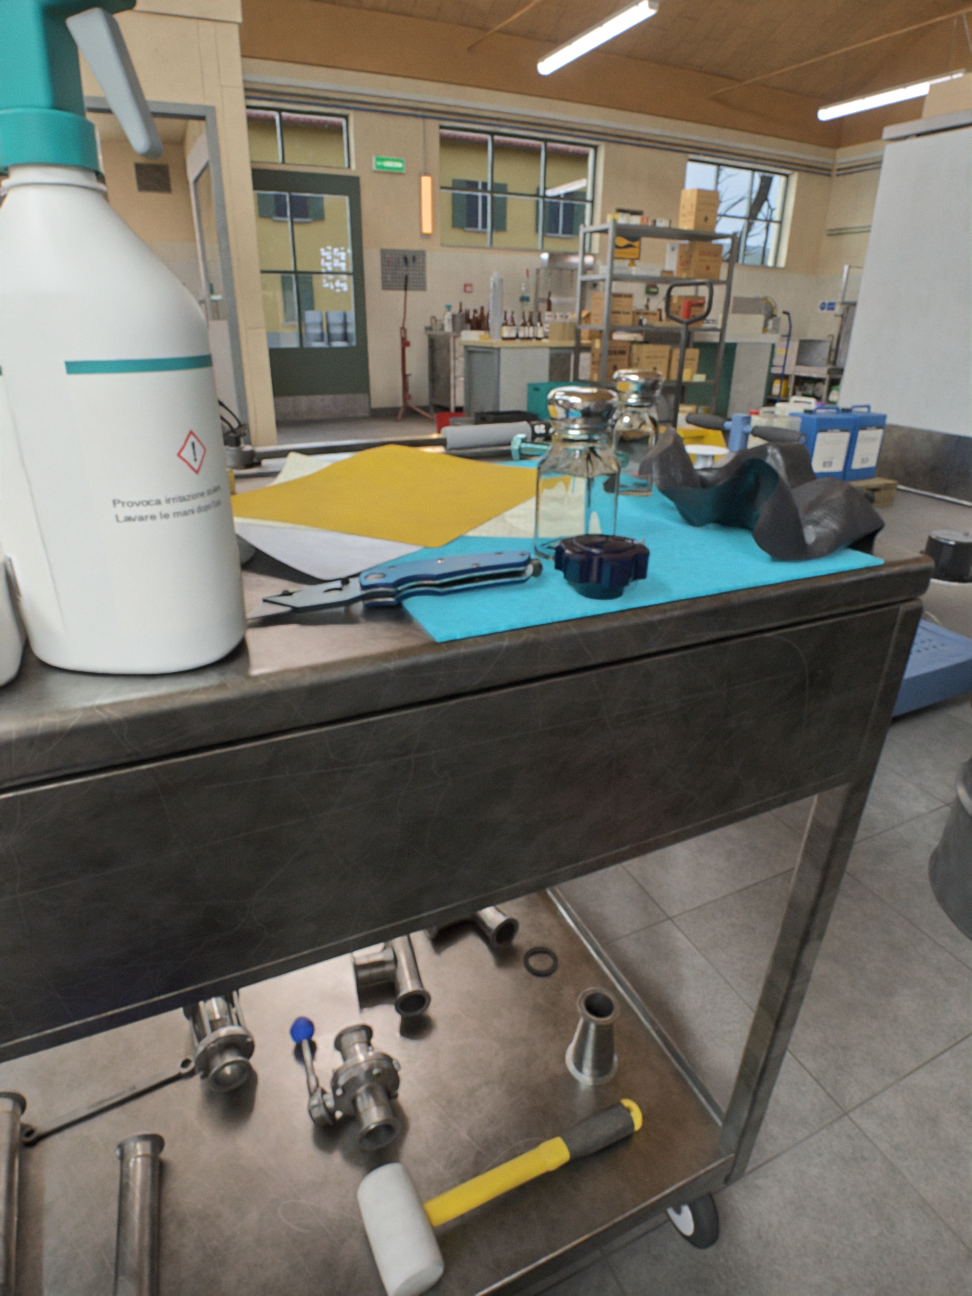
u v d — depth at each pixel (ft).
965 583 9.646
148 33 11.308
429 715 1.087
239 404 14.238
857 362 15.699
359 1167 2.417
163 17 11.301
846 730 1.590
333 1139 2.504
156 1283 2.016
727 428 5.149
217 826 1.009
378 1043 2.860
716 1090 3.204
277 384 23.738
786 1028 2.109
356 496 1.868
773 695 1.425
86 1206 2.268
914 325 14.329
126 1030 2.882
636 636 1.203
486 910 3.364
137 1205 2.161
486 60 22.411
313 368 24.015
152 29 11.308
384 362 25.092
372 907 1.196
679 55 24.523
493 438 2.627
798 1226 2.680
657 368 18.941
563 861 1.355
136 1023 2.913
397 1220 2.108
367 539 1.517
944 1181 2.813
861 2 22.988
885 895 4.329
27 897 0.929
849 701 1.550
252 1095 2.646
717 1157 2.451
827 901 1.885
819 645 1.425
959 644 6.403
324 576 1.282
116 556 0.870
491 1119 2.580
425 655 1.047
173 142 19.771
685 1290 2.492
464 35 21.857
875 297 15.000
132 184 20.012
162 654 0.934
